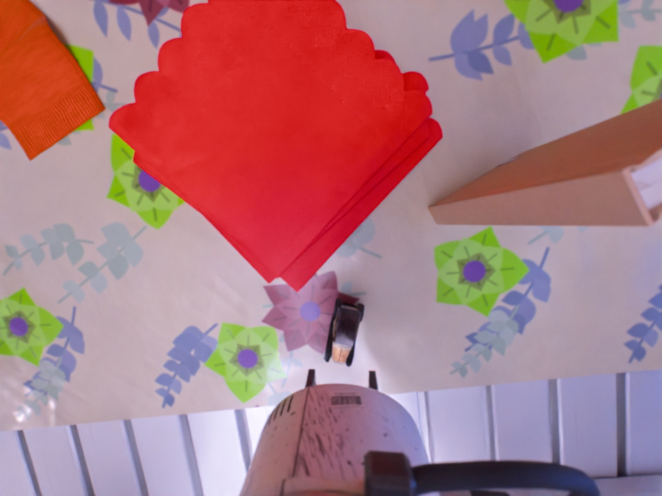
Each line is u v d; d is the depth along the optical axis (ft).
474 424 0.732
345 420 0.322
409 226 0.674
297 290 0.672
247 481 0.293
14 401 0.789
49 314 0.750
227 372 0.746
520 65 0.617
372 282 0.695
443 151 0.648
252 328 0.726
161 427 0.780
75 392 0.776
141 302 0.733
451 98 0.633
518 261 0.671
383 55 0.599
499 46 0.615
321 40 0.544
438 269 0.683
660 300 0.666
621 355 0.687
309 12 0.537
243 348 0.735
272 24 0.543
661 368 0.687
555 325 0.686
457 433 0.738
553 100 0.623
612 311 0.675
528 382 0.711
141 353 0.751
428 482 0.198
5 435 0.808
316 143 0.581
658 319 0.672
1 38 0.655
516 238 0.665
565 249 0.662
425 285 0.690
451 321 0.698
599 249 0.658
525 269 0.673
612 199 0.223
